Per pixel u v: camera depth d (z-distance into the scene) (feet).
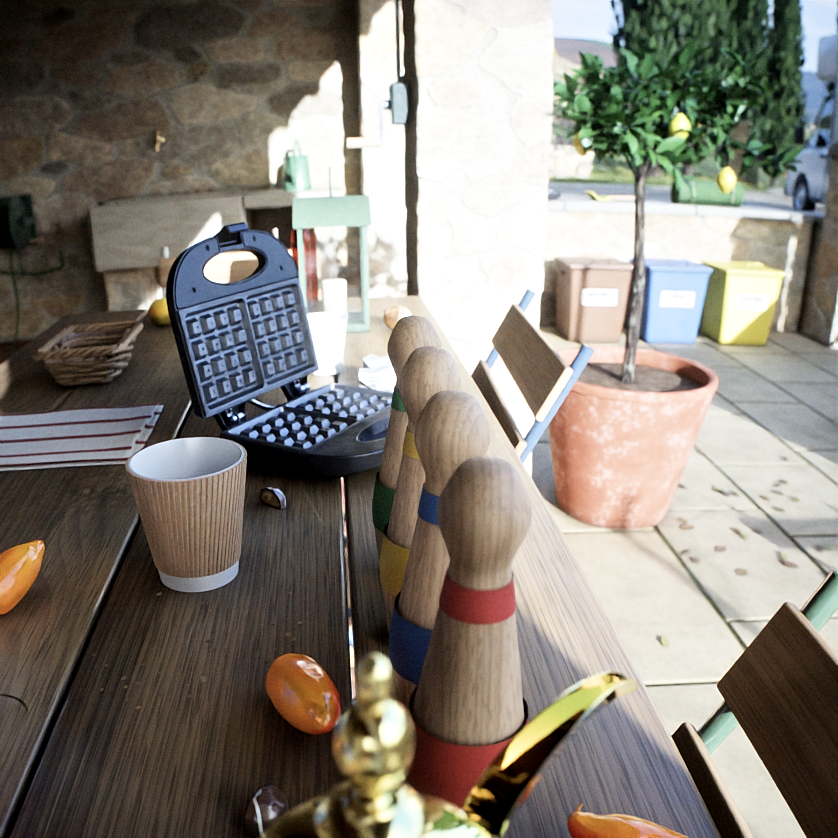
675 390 7.395
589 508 7.882
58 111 14.719
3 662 2.060
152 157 15.168
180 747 1.744
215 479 2.113
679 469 7.549
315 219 4.673
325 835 0.657
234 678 1.951
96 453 3.283
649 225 14.504
